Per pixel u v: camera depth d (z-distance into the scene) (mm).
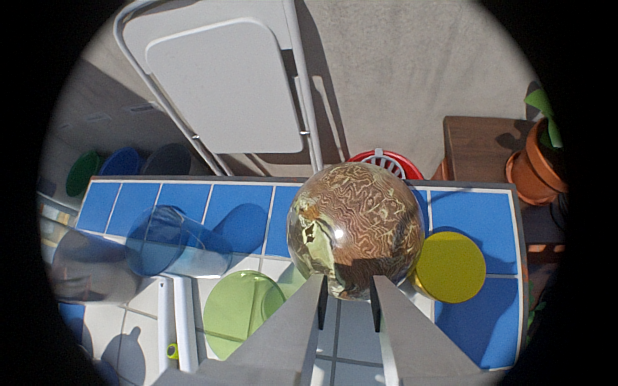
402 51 472
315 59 525
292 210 197
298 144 696
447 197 275
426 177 985
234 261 304
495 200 261
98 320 316
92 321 317
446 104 591
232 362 67
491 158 551
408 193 180
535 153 391
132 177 407
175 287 286
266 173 1148
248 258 302
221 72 518
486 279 235
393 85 564
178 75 536
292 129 646
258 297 281
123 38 458
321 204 172
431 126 683
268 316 271
